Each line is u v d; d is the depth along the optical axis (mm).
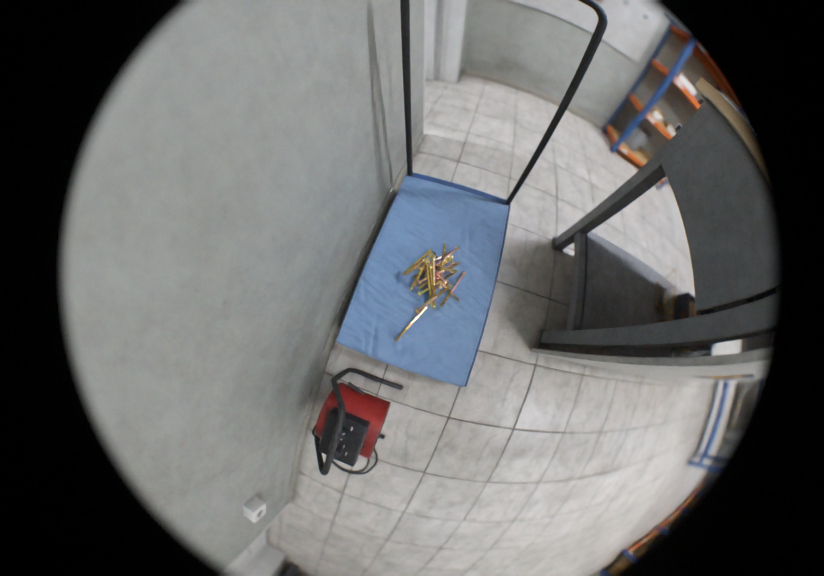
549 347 755
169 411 112
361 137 489
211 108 115
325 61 235
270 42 120
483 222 731
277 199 307
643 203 999
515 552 371
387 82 462
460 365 599
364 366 746
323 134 348
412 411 697
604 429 612
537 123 1160
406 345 618
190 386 168
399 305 651
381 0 206
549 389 704
